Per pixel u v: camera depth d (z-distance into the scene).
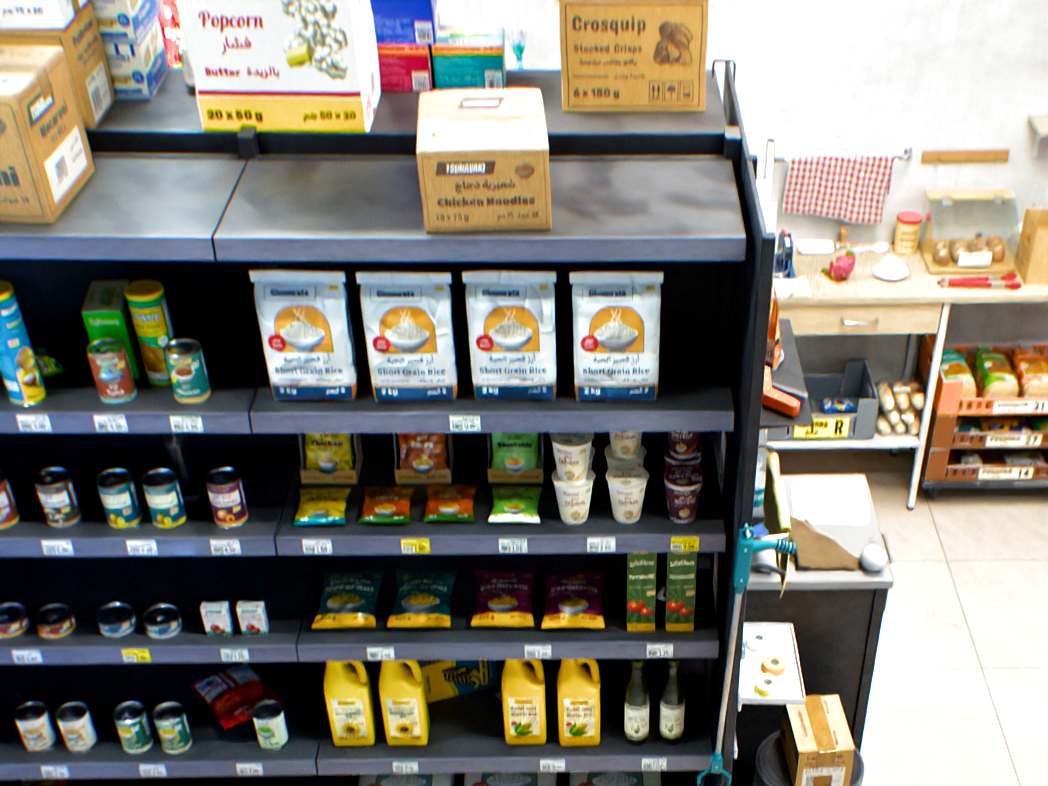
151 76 3.081
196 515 3.110
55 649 3.241
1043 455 5.369
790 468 5.535
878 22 4.552
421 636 3.284
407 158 2.880
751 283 2.709
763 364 2.690
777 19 4.537
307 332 2.766
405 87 3.122
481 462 3.282
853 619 3.677
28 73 2.551
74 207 2.685
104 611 3.289
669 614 3.269
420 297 2.739
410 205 2.714
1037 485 5.254
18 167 2.554
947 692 4.540
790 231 5.006
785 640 3.551
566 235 2.618
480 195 2.580
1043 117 4.731
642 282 2.746
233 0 2.740
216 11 2.752
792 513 3.796
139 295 2.791
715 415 2.862
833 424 5.072
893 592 4.936
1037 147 4.820
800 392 3.311
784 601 3.631
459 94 2.735
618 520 3.101
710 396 2.907
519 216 2.613
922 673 4.610
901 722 4.432
